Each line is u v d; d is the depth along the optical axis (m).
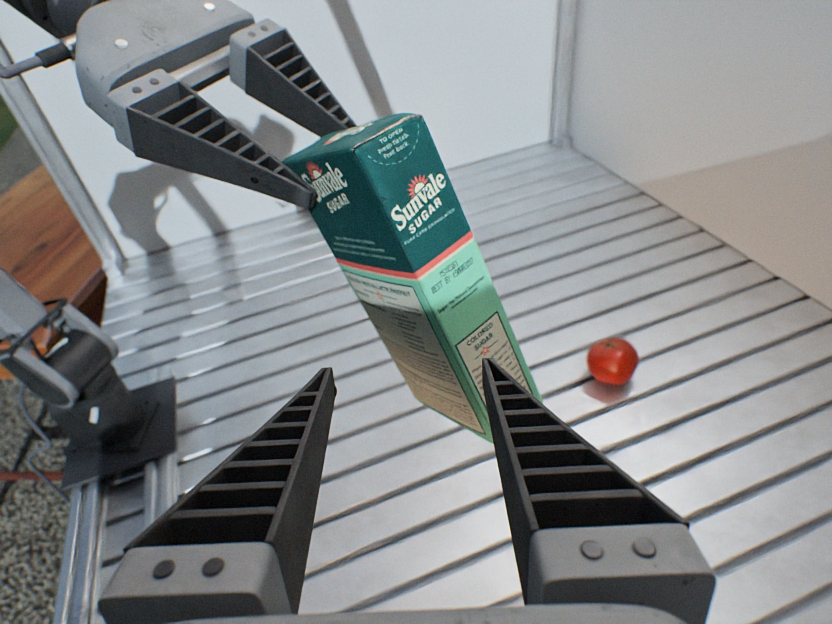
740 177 0.828
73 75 0.873
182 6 0.290
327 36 0.969
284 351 0.823
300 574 0.137
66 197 0.952
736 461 0.598
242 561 0.112
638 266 0.878
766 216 0.806
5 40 0.817
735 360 0.722
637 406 0.670
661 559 0.105
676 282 0.837
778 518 0.546
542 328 0.795
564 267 0.899
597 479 0.132
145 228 1.065
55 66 0.858
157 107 0.263
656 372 0.707
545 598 0.106
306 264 1.006
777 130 0.747
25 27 0.816
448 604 0.521
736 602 0.493
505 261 0.932
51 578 1.478
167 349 0.860
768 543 0.534
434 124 1.145
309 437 0.156
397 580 0.544
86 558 0.569
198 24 0.286
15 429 1.922
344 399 0.735
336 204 0.260
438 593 0.529
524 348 0.768
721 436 0.624
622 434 0.642
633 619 0.093
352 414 0.714
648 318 0.785
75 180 0.958
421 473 0.634
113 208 1.020
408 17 0.997
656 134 0.969
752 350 0.720
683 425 0.641
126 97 0.249
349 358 0.795
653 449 0.622
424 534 0.577
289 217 1.141
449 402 0.296
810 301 0.772
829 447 0.598
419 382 0.315
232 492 0.135
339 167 0.230
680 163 0.936
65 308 0.601
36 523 1.617
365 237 0.254
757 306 0.777
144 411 0.706
